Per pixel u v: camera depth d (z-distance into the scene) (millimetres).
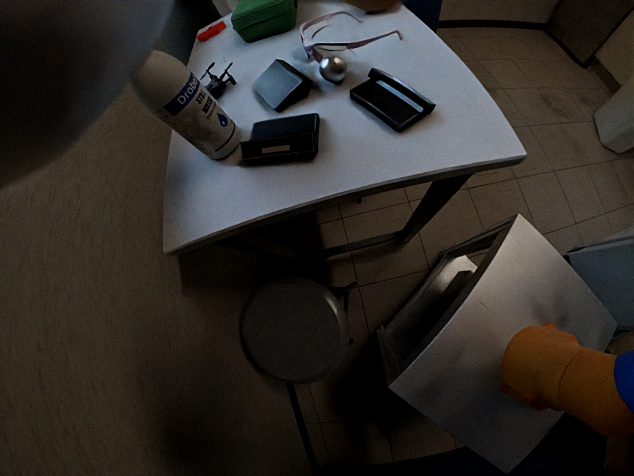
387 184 230
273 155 247
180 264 495
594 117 695
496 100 901
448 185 339
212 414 424
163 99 154
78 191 245
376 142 236
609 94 659
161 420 291
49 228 191
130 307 322
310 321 500
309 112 264
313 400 896
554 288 307
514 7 753
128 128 359
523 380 252
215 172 282
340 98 257
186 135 215
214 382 480
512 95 880
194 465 301
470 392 320
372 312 907
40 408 117
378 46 263
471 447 293
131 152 371
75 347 197
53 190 198
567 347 202
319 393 896
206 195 278
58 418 132
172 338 404
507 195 835
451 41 1024
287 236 1042
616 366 112
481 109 212
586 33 547
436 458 688
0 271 116
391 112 225
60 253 206
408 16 264
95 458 149
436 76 233
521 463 427
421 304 732
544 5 650
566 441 455
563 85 789
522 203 810
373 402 838
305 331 499
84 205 256
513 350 298
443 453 703
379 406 828
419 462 700
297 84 245
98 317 251
